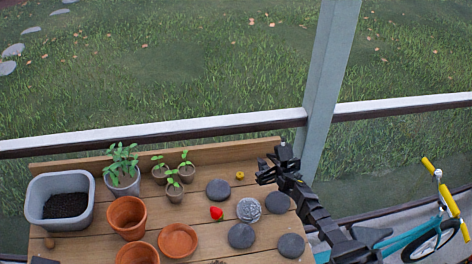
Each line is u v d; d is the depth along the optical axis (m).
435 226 1.545
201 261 0.998
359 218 1.964
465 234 1.223
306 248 1.036
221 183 1.164
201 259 1.003
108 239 1.031
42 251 0.972
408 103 1.353
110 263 0.973
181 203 1.143
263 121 1.249
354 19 1.002
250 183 1.212
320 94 1.186
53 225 0.984
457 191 2.092
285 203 1.118
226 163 1.273
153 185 1.190
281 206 1.114
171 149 1.190
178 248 1.019
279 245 1.018
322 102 1.213
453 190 2.100
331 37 1.034
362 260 0.705
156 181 1.168
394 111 1.346
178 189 1.126
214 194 1.136
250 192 1.184
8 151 1.106
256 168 1.260
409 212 2.115
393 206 2.022
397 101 1.358
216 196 1.136
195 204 1.143
